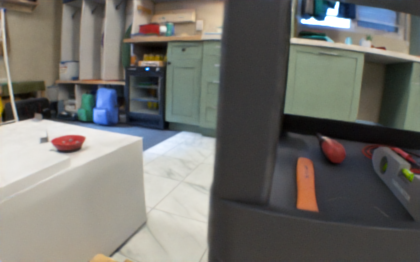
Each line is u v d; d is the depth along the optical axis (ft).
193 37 6.503
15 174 1.245
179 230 2.814
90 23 8.739
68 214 1.623
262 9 0.396
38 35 8.931
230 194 0.498
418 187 0.622
